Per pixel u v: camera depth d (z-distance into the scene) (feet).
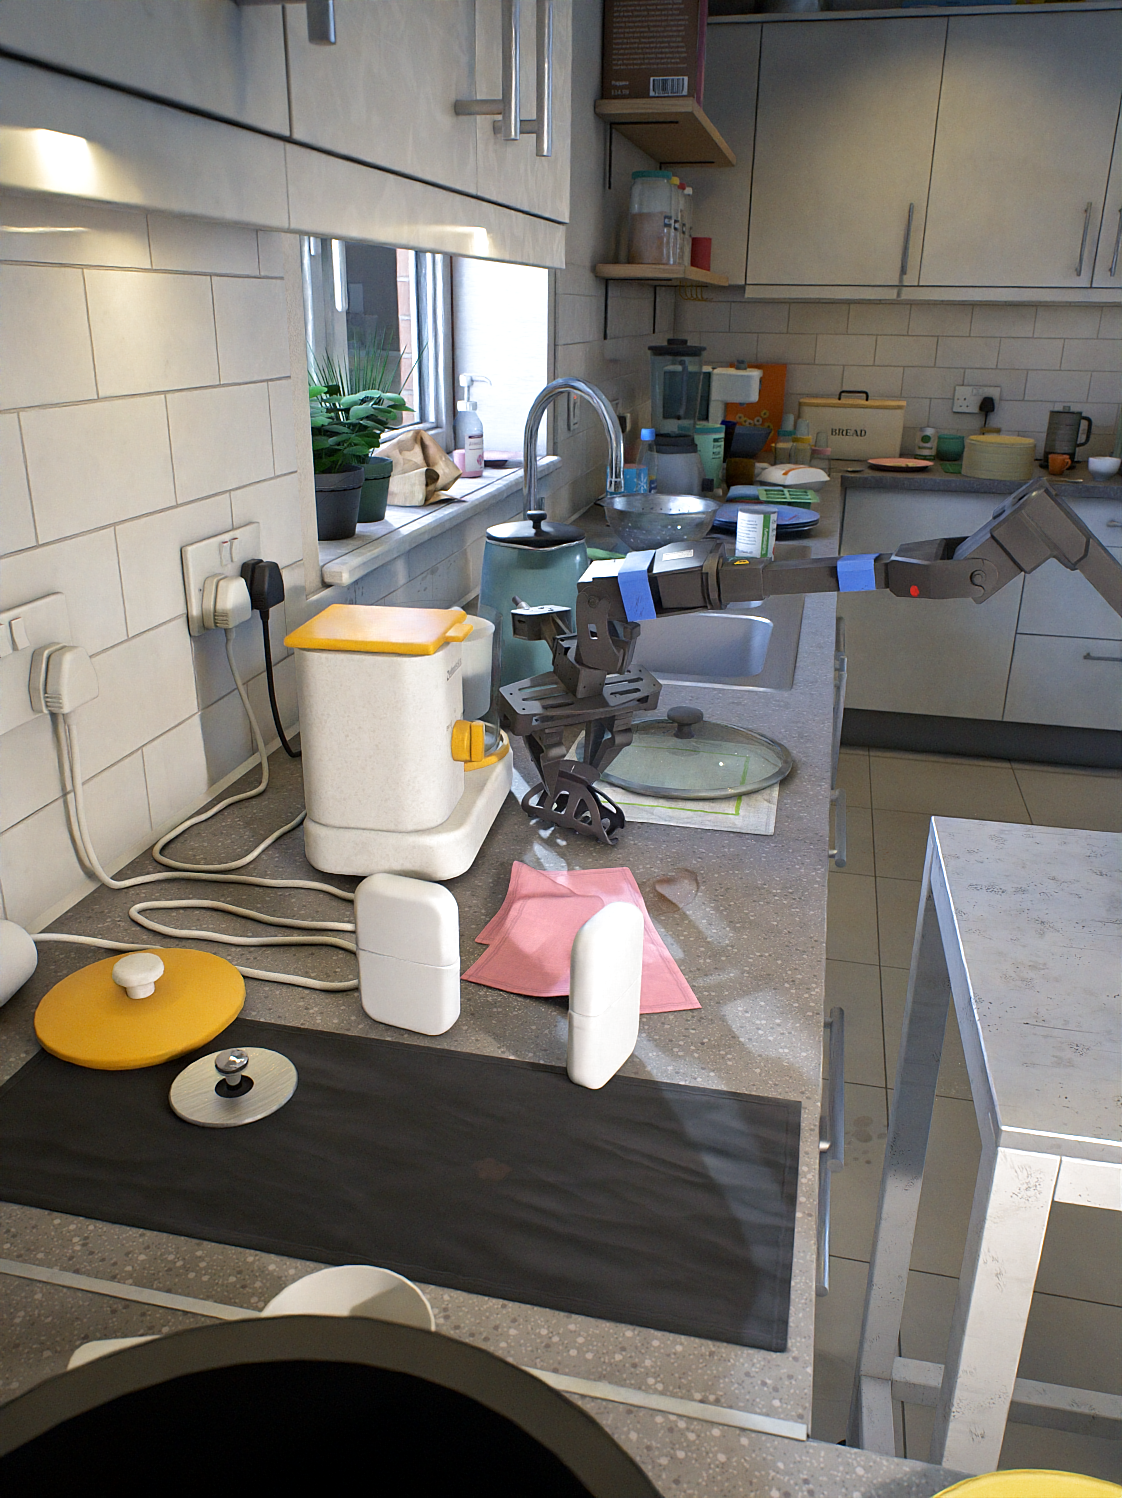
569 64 3.513
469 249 2.794
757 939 3.005
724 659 6.233
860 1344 4.502
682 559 3.094
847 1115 6.949
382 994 2.587
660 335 12.384
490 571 4.425
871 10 10.982
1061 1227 6.120
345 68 2.011
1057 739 12.330
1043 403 12.769
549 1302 1.898
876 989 8.244
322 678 3.057
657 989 2.771
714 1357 1.806
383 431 4.845
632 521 7.321
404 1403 1.108
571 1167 2.196
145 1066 2.461
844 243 11.747
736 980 2.820
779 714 4.678
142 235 3.193
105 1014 2.527
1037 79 10.909
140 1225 2.044
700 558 3.074
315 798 3.202
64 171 1.344
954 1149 6.680
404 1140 2.261
